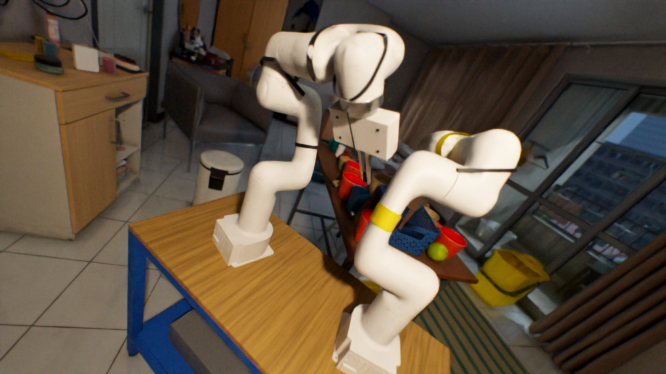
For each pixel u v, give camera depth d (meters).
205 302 0.509
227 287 0.558
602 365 1.544
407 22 3.908
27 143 0.884
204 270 0.571
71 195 1.015
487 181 0.389
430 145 0.541
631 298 1.500
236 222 0.642
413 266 0.437
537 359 1.717
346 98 0.387
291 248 0.755
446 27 3.385
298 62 0.423
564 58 2.376
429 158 0.407
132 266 0.648
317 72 0.406
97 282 1.025
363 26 0.391
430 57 4.196
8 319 0.823
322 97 4.437
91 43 1.381
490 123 2.809
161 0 1.974
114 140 1.202
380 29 0.362
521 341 1.818
